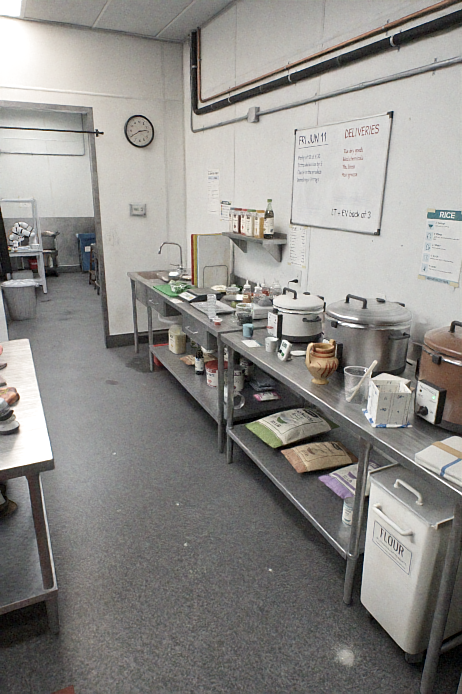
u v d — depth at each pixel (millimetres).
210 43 4240
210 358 4233
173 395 4203
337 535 2153
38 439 1760
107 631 1966
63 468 3097
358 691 1742
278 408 3399
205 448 3355
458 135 2118
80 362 4964
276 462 2721
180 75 4885
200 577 2244
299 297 2735
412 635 1738
